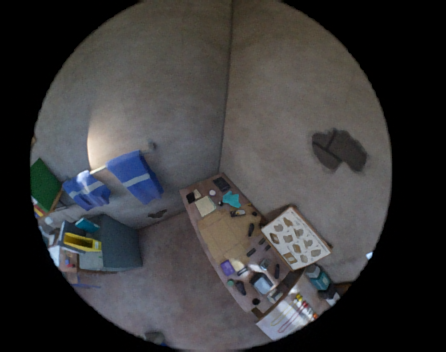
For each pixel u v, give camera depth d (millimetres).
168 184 933
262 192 670
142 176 564
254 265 443
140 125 482
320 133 246
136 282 553
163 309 358
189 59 357
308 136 295
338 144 184
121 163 434
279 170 492
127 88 306
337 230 187
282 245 434
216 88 568
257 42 227
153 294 497
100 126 324
